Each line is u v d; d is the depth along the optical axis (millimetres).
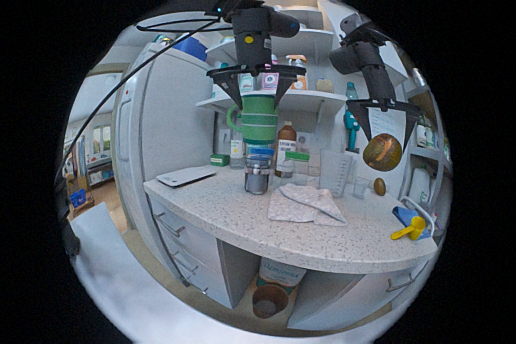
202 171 513
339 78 413
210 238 282
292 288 611
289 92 363
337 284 231
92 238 68
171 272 551
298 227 227
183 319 54
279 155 536
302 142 598
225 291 384
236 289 474
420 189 210
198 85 527
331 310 196
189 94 501
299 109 543
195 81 497
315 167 612
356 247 154
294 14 183
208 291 500
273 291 593
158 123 406
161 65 279
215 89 557
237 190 389
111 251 83
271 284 581
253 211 279
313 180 551
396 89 216
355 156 446
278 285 623
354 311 158
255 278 846
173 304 67
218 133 822
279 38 315
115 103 544
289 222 243
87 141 1099
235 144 608
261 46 104
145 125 350
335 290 220
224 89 174
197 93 544
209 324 57
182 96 468
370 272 114
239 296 552
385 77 58
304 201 286
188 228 319
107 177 2065
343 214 267
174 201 285
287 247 177
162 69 296
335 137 538
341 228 214
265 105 219
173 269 563
